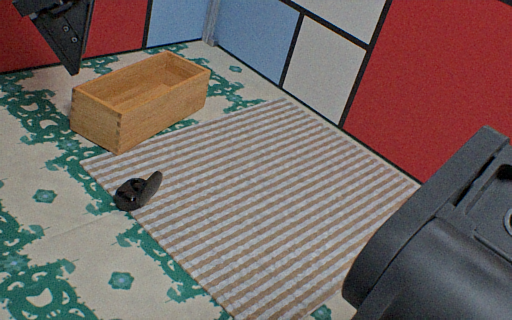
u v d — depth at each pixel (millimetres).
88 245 748
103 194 833
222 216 851
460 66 946
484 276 249
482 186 301
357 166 1051
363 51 1064
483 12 896
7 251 709
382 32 1026
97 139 911
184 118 1048
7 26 973
